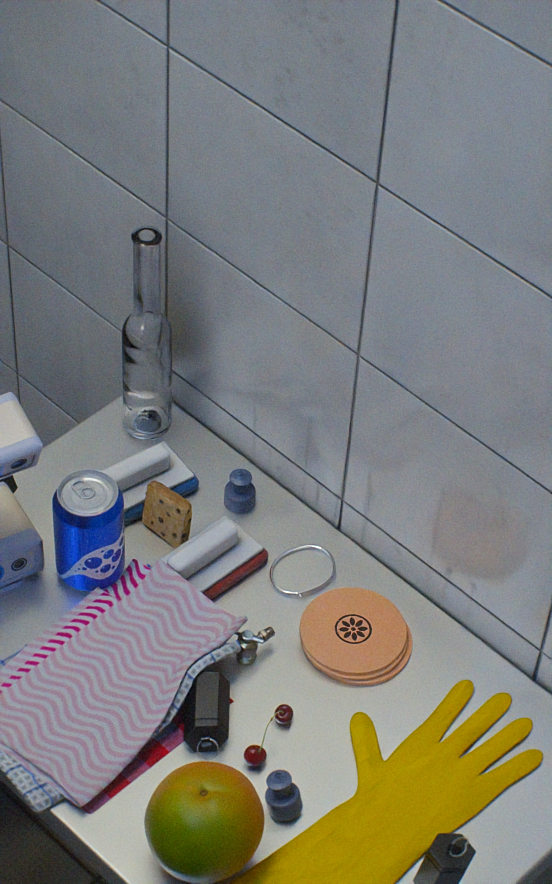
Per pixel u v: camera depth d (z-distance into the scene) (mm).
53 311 2136
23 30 1881
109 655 1802
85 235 2000
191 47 1699
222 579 1869
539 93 1421
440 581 1858
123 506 1814
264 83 1651
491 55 1436
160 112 1785
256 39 1627
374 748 1761
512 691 1816
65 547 1823
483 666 1833
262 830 1643
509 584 1777
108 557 1833
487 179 1511
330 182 1656
